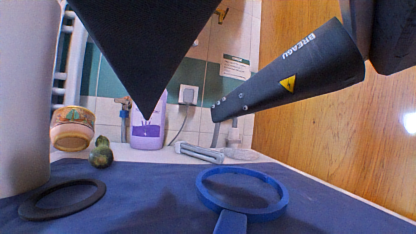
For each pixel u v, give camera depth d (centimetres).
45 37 11.1
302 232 10.8
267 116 48.8
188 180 20.5
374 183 17.8
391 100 16.7
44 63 11.5
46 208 9.6
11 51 9.1
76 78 31.6
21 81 9.9
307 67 5.5
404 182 14.7
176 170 23.9
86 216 9.9
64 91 30.8
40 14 10.3
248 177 23.7
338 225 11.6
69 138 22.3
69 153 23.3
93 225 9.2
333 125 25.4
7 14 8.5
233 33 52.1
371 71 19.2
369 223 11.7
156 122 34.7
